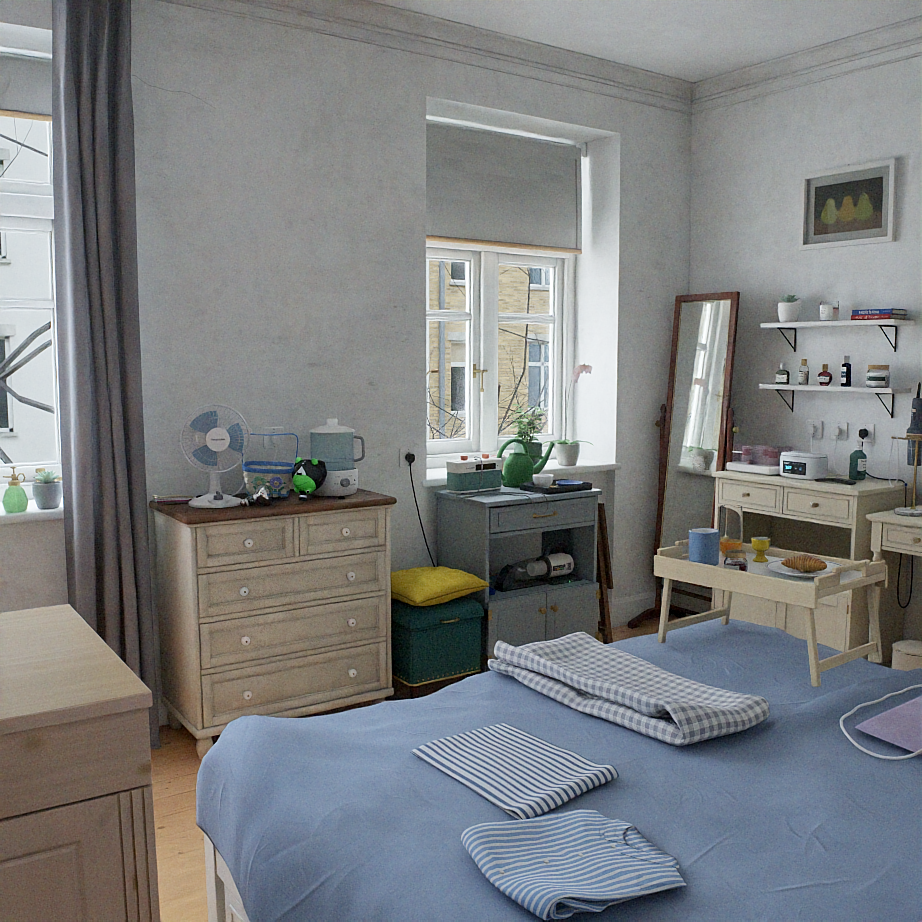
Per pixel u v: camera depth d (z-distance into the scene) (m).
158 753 3.124
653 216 4.559
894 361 3.841
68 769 1.308
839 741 1.852
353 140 3.603
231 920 1.900
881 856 1.416
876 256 3.875
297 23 3.425
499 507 3.698
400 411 3.842
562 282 4.702
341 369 3.669
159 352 3.256
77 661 1.485
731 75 4.363
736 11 3.556
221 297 3.365
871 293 3.907
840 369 4.055
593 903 1.290
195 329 3.322
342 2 3.469
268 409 3.511
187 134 3.236
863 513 3.597
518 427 4.328
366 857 1.470
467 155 4.189
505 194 4.322
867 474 3.935
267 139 3.405
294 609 3.193
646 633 4.539
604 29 3.782
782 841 1.474
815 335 4.149
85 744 1.318
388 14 3.589
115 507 3.038
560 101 4.164
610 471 4.596
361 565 3.330
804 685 2.195
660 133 4.536
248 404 3.463
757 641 2.526
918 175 3.694
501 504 3.686
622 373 4.537
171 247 3.244
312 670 3.257
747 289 4.443
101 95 2.890
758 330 4.406
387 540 3.372
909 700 2.077
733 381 4.549
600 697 2.076
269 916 1.520
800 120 4.132
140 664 3.154
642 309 4.574
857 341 3.977
